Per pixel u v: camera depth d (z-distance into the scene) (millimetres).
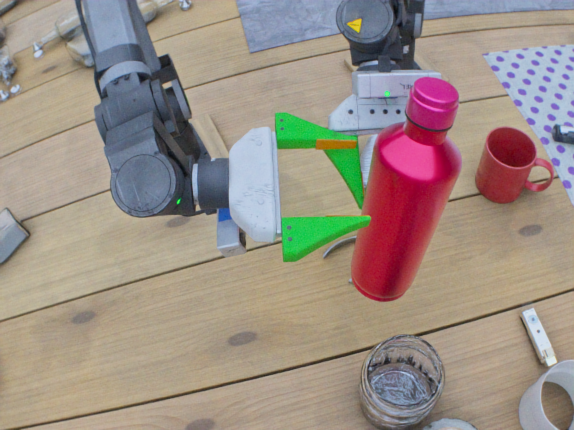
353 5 459
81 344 756
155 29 1032
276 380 707
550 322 696
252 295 758
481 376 679
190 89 936
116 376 731
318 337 724
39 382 738
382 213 522
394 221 520
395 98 542
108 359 742
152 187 416
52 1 1172
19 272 821
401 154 467
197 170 481
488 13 956
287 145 532
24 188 894
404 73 484
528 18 947
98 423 705
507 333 698
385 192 499
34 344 764
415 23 746
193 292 769
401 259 567
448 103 420
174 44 999
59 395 727
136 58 467
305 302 746
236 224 541
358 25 463
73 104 966
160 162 413
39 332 771
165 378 723
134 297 776
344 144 536
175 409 704
